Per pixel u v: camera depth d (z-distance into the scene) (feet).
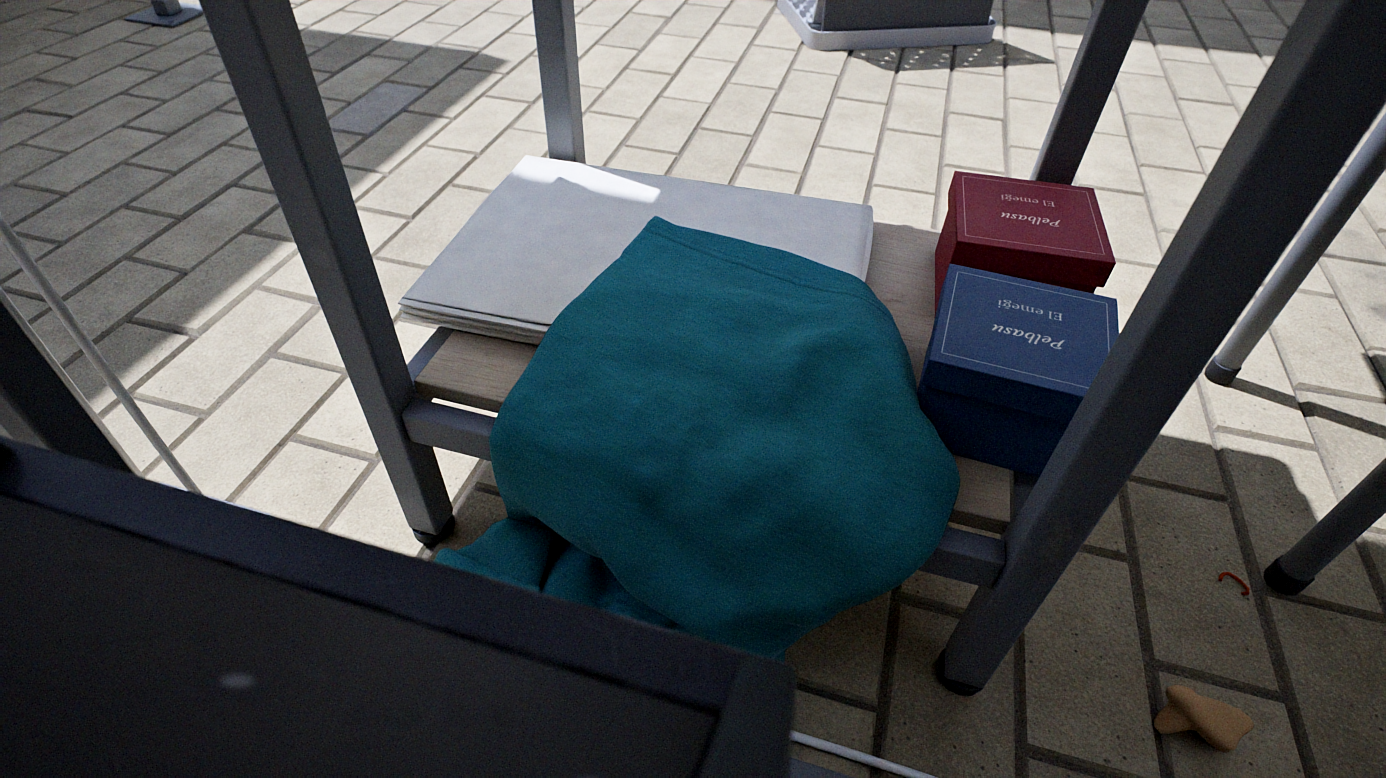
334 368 2.712
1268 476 2.400
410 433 1.851
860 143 4.012
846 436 1.654
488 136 4.004
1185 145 4.047
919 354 1.916
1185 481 2.380
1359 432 2.541
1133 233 3.415
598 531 1.727
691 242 2.114
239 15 1.169
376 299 1.624
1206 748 1.791
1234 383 2.707
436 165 3.769
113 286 3.020
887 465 1.589
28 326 1.584
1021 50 5.003
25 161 3.734
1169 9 5.636
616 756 0.531
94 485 0.846
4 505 0.762
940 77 4.662
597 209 2.265
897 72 4.749
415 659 0.617
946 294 1.672
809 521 1.600
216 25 1.194
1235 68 4.831
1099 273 1.796
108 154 3.796
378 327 1.652
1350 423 2.571
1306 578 2.031
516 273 2.025
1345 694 1.890
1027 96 4.478
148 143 3.886
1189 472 2.407
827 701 1.861
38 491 0.839
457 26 5.198
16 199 3.479
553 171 2.427
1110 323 1.606
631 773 0.513
